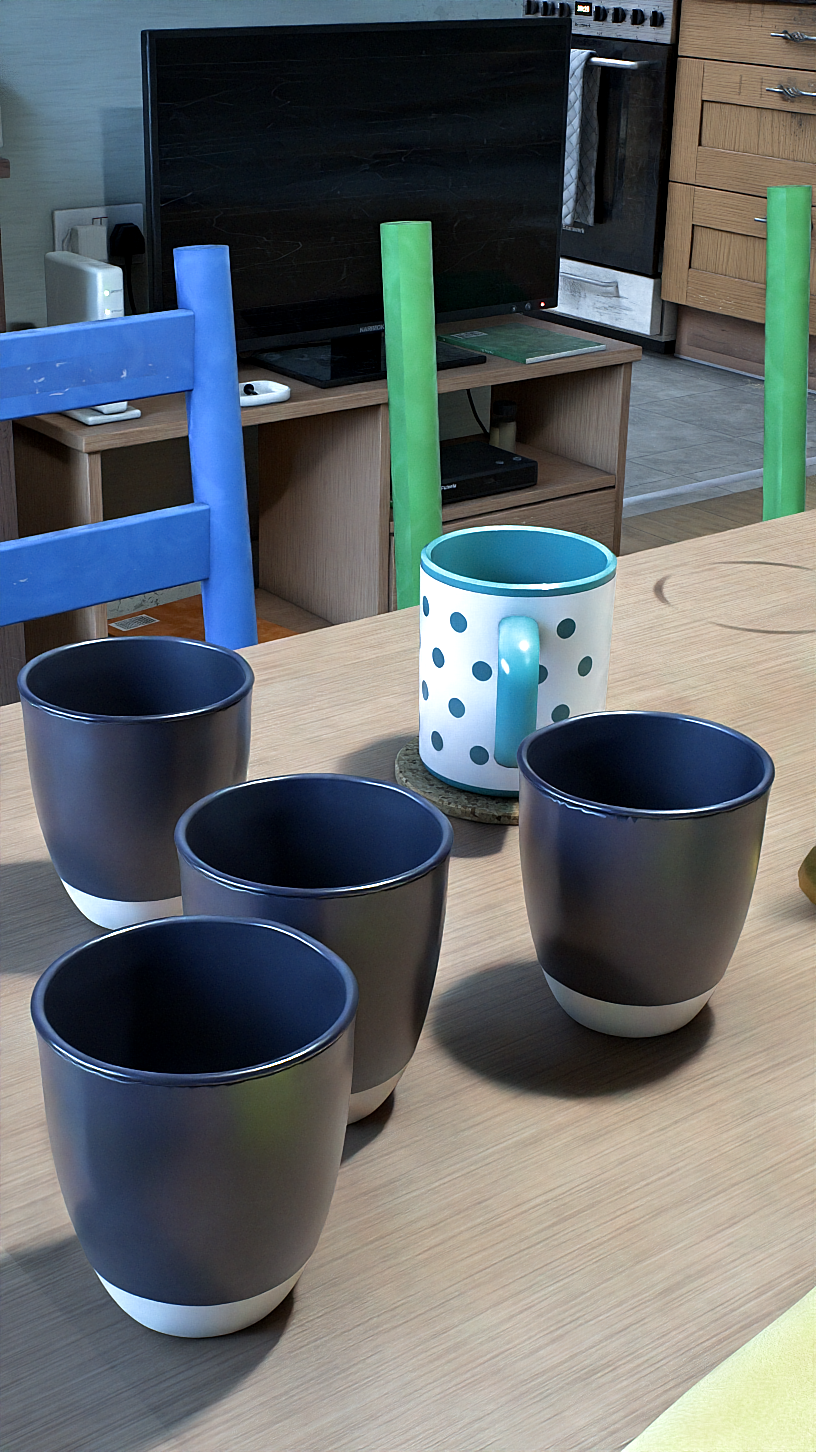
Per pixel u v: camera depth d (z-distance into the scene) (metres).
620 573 1.125
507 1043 0.669
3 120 2.744
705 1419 0.500
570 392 3.179
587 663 0.816
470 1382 0.518
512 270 3.020
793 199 1.498
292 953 0.546
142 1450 0.493
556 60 2.941
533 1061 0.659
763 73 4.535
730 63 4.606
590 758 0.695
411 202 2.863
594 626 0.812
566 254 5.154
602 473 3.140
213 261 1.204
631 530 3.691
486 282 2.997
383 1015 0.593
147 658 0.755
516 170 2.962
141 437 2.565
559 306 5.232
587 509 3.114
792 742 0.908
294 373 2.814
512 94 2.911
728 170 4.684
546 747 0.681
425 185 2.868
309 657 0.995
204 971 0.556
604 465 3.154
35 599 1.188
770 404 1.552
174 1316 0.519
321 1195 0.518
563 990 0.670
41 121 2.779
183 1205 0.493
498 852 0.800
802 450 1.562
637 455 4.174
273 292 2.768
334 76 2.714
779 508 1.572
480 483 2.985
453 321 2.984
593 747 0.694
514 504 3.022
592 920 0.641
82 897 0.725
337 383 2.780
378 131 2.788
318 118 2.720
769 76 4.523
